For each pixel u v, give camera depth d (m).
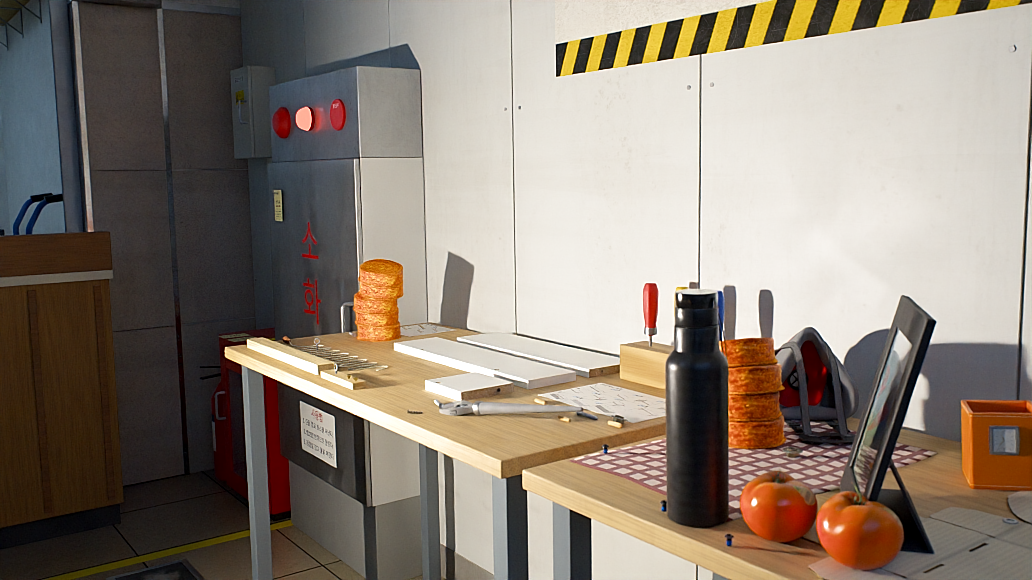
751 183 1.720
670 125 1.875
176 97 3.639
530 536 2.394
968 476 1.206
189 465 3.793
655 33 1.887
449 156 2.561
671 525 1.085
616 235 2.033
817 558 0.986
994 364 1.380
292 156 2.934
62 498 3.117
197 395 3.787
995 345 1.376
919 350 0.964
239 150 3.584
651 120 1.917
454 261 2.585
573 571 1.282
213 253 3.776
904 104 1.462
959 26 1.381
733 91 1.737
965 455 1.226
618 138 2.002
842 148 1.559
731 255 1.773
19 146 5.262
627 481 1.244
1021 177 1.326
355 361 2.097
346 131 2.610
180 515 3.326
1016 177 1.332
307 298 2.884
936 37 1.411
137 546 3.048
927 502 1.147
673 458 1.081
